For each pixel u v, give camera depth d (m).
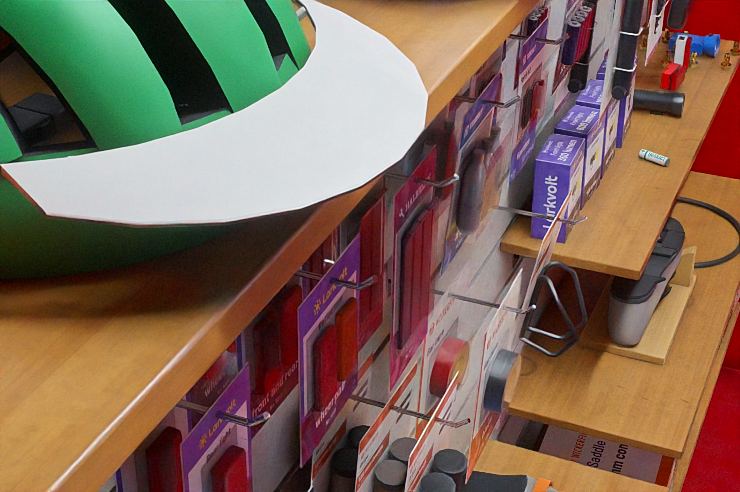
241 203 0.359
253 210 0.357
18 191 0.371
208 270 0.392
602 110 1.585
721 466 2.629
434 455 1.162
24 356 0.355
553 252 1.660
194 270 0.393
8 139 0.367
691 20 2.533
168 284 0.386
